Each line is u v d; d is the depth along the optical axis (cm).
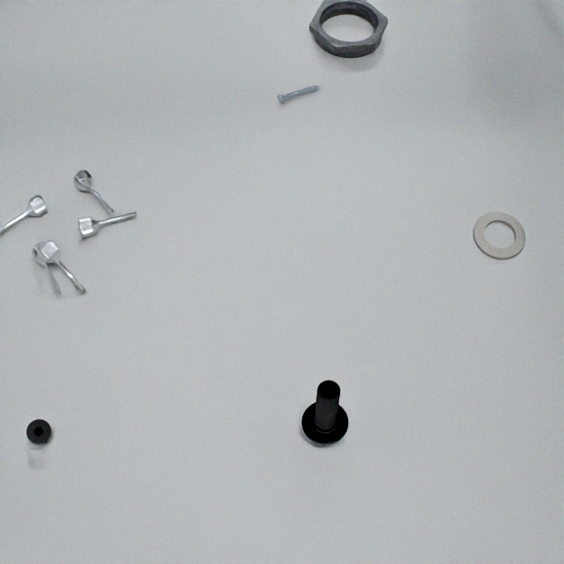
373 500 47.8
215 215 56.8
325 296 53.9
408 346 52.3
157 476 48.6
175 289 54.3
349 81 62.3
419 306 53.5
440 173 58.3
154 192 57.8
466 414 50.1
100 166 58.9
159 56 63.7
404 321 53.1
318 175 58.3
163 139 59.9
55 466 48.8
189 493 48.1
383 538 46.7
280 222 56.5
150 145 59.7
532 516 47.0
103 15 66.1
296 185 57.9
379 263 55.0
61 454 49.2
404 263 55.0
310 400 50.7
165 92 62.0
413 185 57.8
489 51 63.8
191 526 47.1
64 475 48.5
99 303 53.9
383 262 55.1
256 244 55.8
